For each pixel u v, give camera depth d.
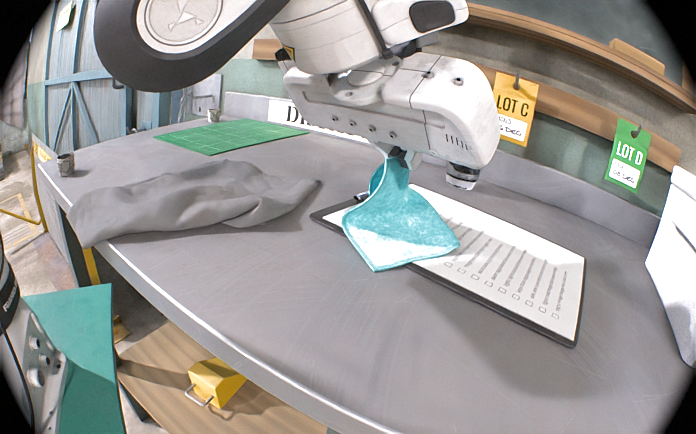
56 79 1.609
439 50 0.637
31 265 1.337
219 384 0.706
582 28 0.448
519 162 0.615
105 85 1.254
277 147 0.660
